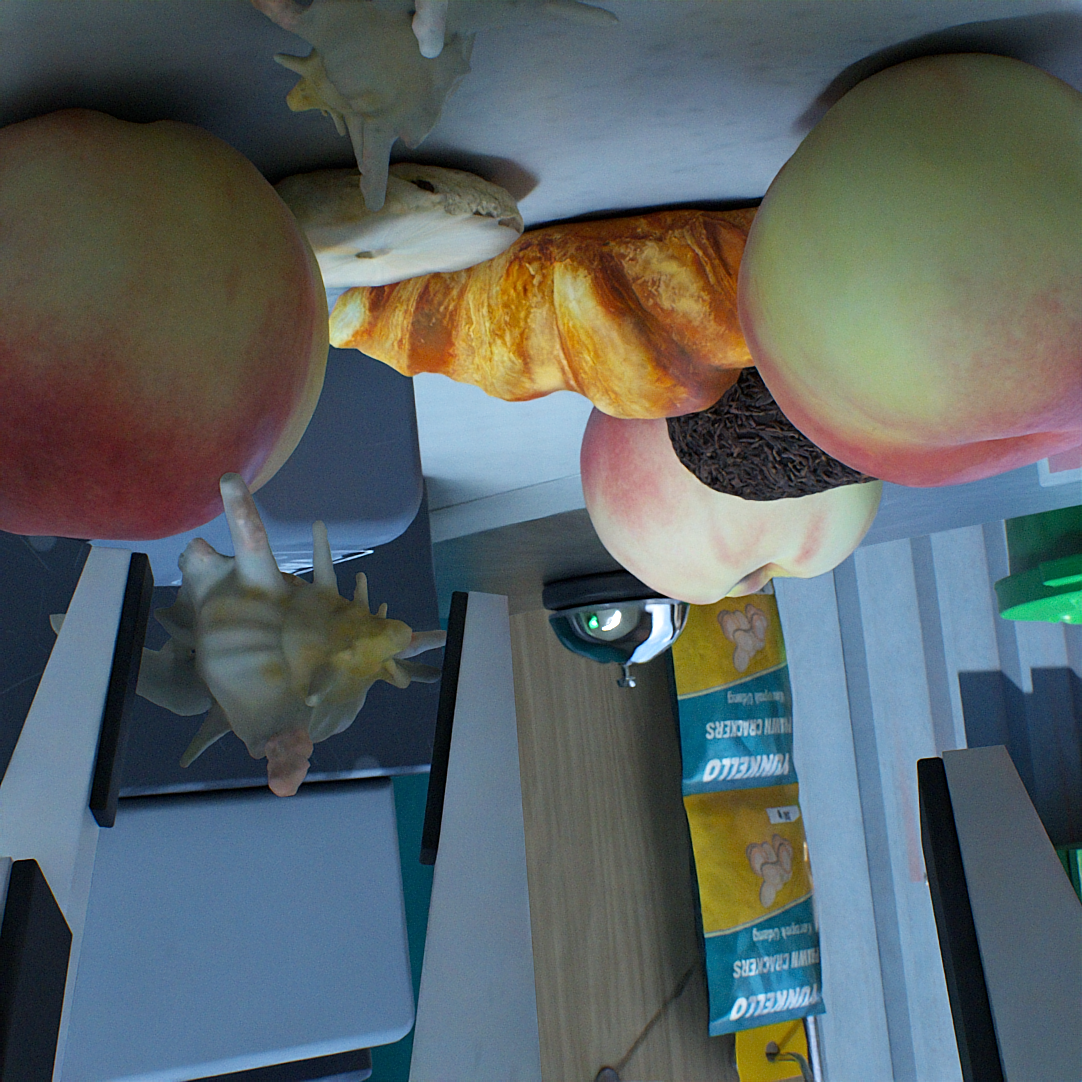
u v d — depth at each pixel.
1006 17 0.417
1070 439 0.441
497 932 0.271
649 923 1.616
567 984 1.554
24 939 0.182
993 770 0.178
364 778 0.854
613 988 1.582
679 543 0.644
